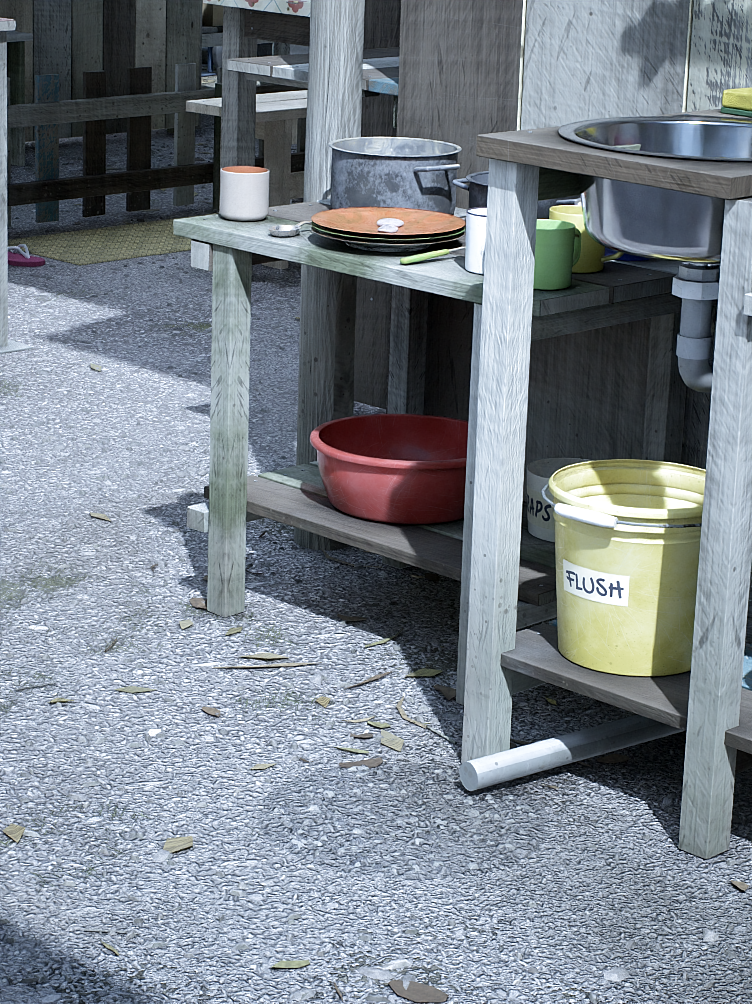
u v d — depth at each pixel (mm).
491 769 3549
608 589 3500
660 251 3351
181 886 3251
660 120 3617
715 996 3009
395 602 4371
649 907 3239
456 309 4453
